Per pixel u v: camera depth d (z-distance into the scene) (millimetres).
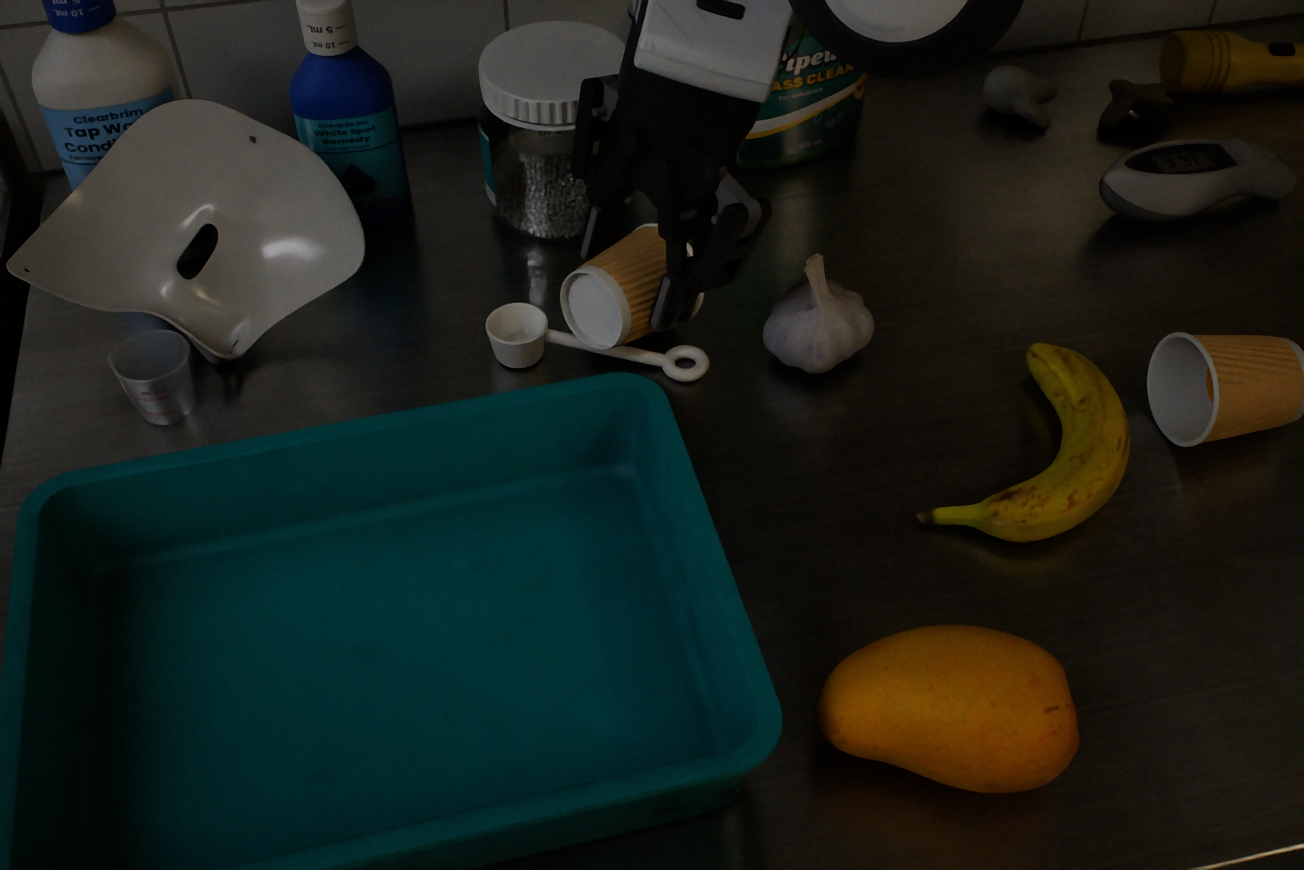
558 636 651
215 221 792
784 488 721
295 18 880
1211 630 657
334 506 694
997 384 776
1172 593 672
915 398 768
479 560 683
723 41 596
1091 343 799
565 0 912
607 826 568
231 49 885
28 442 746
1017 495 687
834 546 694
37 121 891
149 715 621
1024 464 733
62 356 794
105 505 657
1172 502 714
